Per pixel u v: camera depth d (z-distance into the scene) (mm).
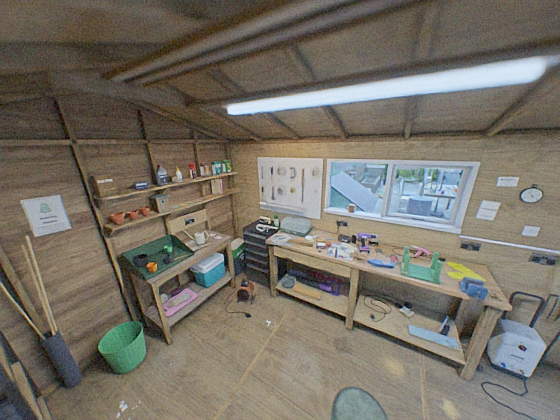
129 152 2063
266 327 2354
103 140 1823
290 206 2865
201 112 2178
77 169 1749
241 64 1266
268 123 2235
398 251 2206
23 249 1420
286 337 2228
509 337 1751
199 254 2331
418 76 660
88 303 1957
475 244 1921
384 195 2202
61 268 1755
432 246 2119
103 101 1827
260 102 990
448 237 2023
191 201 2631
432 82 651
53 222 1671
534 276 1780
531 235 1708
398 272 1858
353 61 1108
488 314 1562
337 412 1257
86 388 1800
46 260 1670
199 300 2488
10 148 1435
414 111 1551
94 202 1834
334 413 1257
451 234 2003
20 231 1530
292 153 2632
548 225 1646
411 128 1862
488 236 1861
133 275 2160
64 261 1765
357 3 446
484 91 1208
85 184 1777
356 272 2038
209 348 2127
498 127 1495
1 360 1127
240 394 1732
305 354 2046
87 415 1619
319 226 2745
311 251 2246
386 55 1033
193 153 2695
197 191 2839
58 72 777
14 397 971
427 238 2121
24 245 1557
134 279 2175
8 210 1468
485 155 1714
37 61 707
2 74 978
